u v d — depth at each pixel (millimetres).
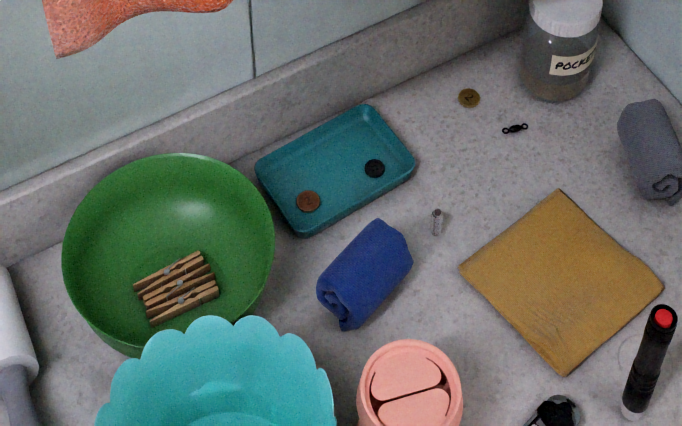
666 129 1119
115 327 1036
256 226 1073
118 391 888
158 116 1097
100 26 708
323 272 1033
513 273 1079
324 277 1024
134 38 1020
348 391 1014
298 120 1183
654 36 1224
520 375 1022
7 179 1047
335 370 1027
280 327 1054
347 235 1116
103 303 1050
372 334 1049
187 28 1045
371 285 1025
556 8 1152
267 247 1046
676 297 1069
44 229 1089
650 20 1221
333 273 1023
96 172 1077
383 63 1197
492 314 1060
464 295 1073
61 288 1082
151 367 916
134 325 1051
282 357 926
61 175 1058
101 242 1079
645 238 1110
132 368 896
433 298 1072
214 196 1101
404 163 1162
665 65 1223
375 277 1028
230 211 1097
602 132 1191
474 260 1088
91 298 1045
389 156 1169
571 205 1127
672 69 1214
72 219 1040
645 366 934
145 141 1085
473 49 1265
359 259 1031
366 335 1048
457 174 1160
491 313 1061
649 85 1230
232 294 1066
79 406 1008
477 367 1027
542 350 1032
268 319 1060
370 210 1134
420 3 1193
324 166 1162
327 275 1024
